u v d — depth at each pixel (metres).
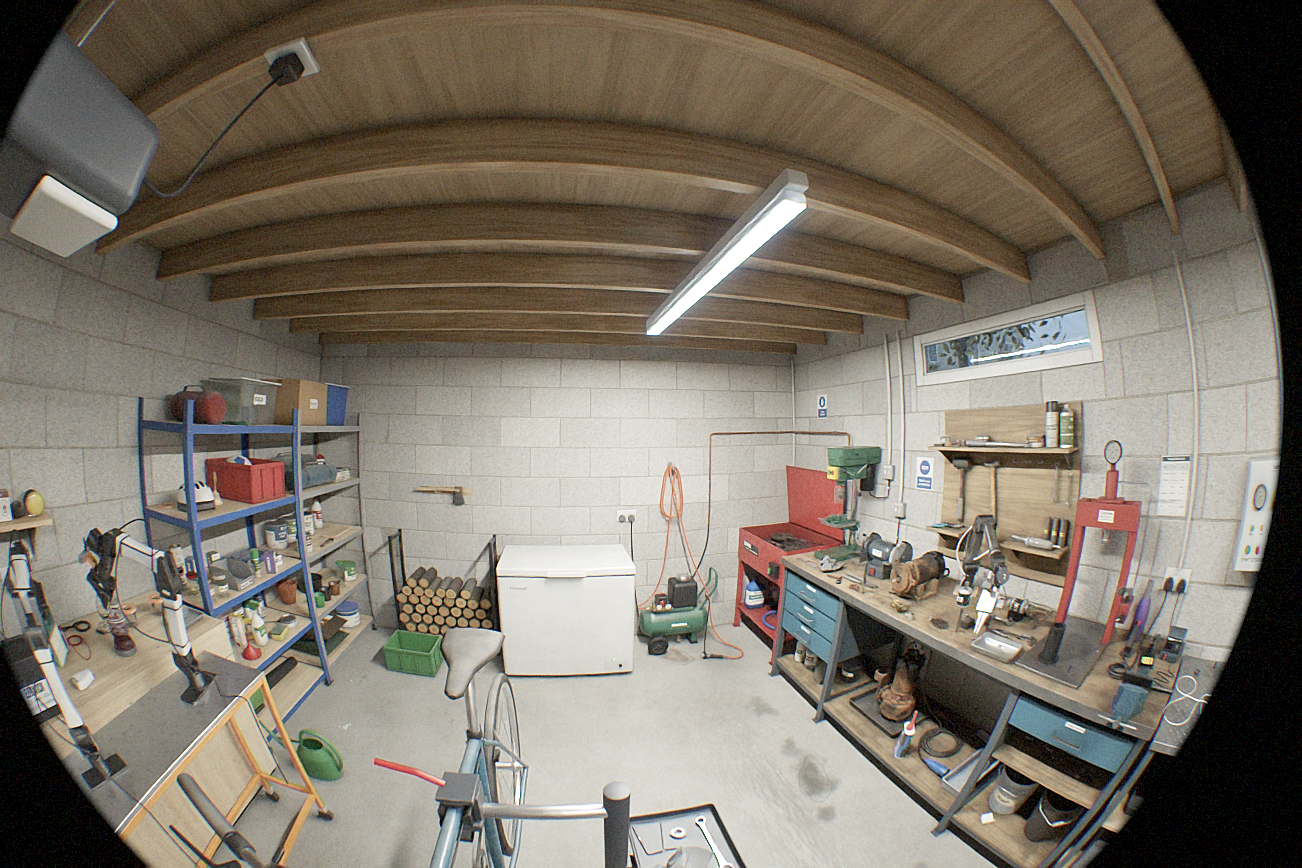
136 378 0.933
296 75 0.386
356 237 1.181
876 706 1.491
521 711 1.924
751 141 0.921
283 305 1.908
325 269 1.561
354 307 1.984
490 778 0.694
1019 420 1.242
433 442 2.904
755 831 0.954
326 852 0.538
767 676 2.242
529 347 3.062
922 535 1.822
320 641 1.798
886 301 1.987
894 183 0.986
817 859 0.700
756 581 3.025
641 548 3.073
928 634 1.106
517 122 0.842
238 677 0.717
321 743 1.089
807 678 1.939
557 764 1.483
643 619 2.786
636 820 0.607
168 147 0.505
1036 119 0.475
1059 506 0.966
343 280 1.574
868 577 1.810
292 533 2.071
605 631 2.392
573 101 0.798
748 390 3.299
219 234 1.074
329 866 0.470
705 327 2.734
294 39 0.347
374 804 0.937
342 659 2.078
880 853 0.603
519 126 0.842
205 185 0.691
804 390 3.199
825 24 0.491
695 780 1.352
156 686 0.424
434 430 2.912
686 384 3.219
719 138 0.917
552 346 3.088
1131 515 0.518
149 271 0.946
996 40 0.337
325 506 2.716
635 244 1.321
